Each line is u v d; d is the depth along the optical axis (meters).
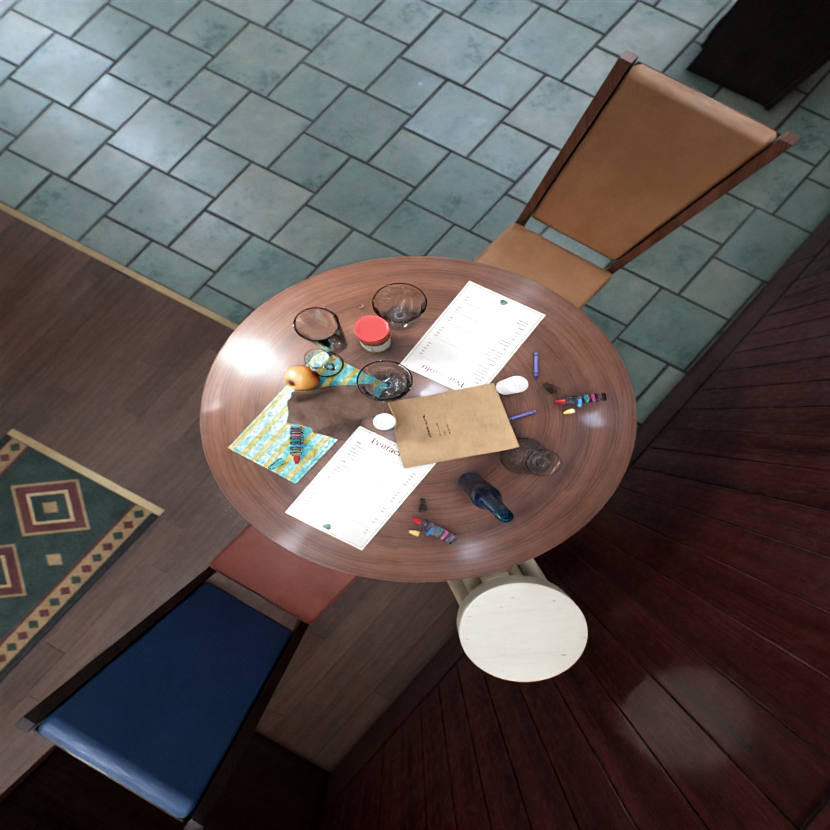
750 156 0.598
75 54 1.533
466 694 1.090
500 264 0.986
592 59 1.523
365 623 1.389
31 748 1.366
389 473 0.678
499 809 0.760
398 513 0.676
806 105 1.508
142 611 1.395
